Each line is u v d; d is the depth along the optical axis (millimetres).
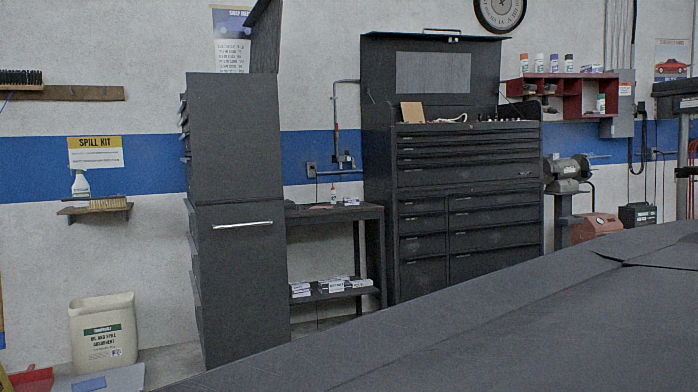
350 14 3702
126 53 3203
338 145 3751
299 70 3601
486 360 519
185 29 3313
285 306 2698
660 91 4693
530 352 528
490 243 3620
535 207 3735
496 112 4161
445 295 709
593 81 4509
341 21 3682
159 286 3386
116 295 3244
